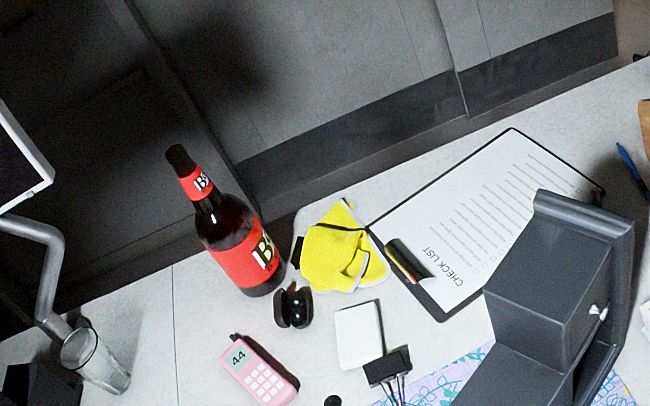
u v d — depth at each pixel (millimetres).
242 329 859
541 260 501
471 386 544
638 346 604
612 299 537
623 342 599
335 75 2375
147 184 2565
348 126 2550
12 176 676
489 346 690
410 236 860
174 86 2130
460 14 2249
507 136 929
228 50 2202
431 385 684
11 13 1888
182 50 2157
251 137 2482
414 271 796
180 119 2227
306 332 814
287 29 2199
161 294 978
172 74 2147
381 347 736
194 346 869
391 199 935
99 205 2576
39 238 829
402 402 682
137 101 2293
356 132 2579
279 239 966
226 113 2381
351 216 938
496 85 2509
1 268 2652
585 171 822
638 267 677
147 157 2475
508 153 902
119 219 2653
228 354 807
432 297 771
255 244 828
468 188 883
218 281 950
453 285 772
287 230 974
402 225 881
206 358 844
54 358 945
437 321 744
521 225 796
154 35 2089
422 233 856
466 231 827
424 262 817
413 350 731
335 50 2301
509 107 2581
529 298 479
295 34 2220
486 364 554
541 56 2453
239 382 774
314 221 965
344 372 745
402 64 2405
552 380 512
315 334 806
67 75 2137
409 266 805
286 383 740
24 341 1031
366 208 942
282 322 797
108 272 2829
